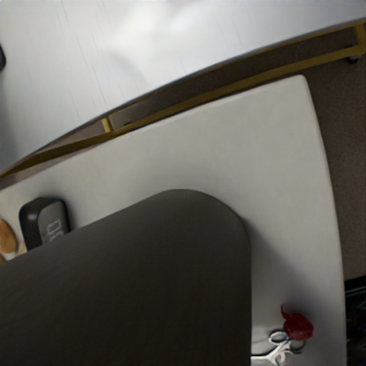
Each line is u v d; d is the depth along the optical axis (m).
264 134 0.275
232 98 0.274
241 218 0.315
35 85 0.338
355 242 1.043
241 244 0.271
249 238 0.321
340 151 0.951
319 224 0.287
